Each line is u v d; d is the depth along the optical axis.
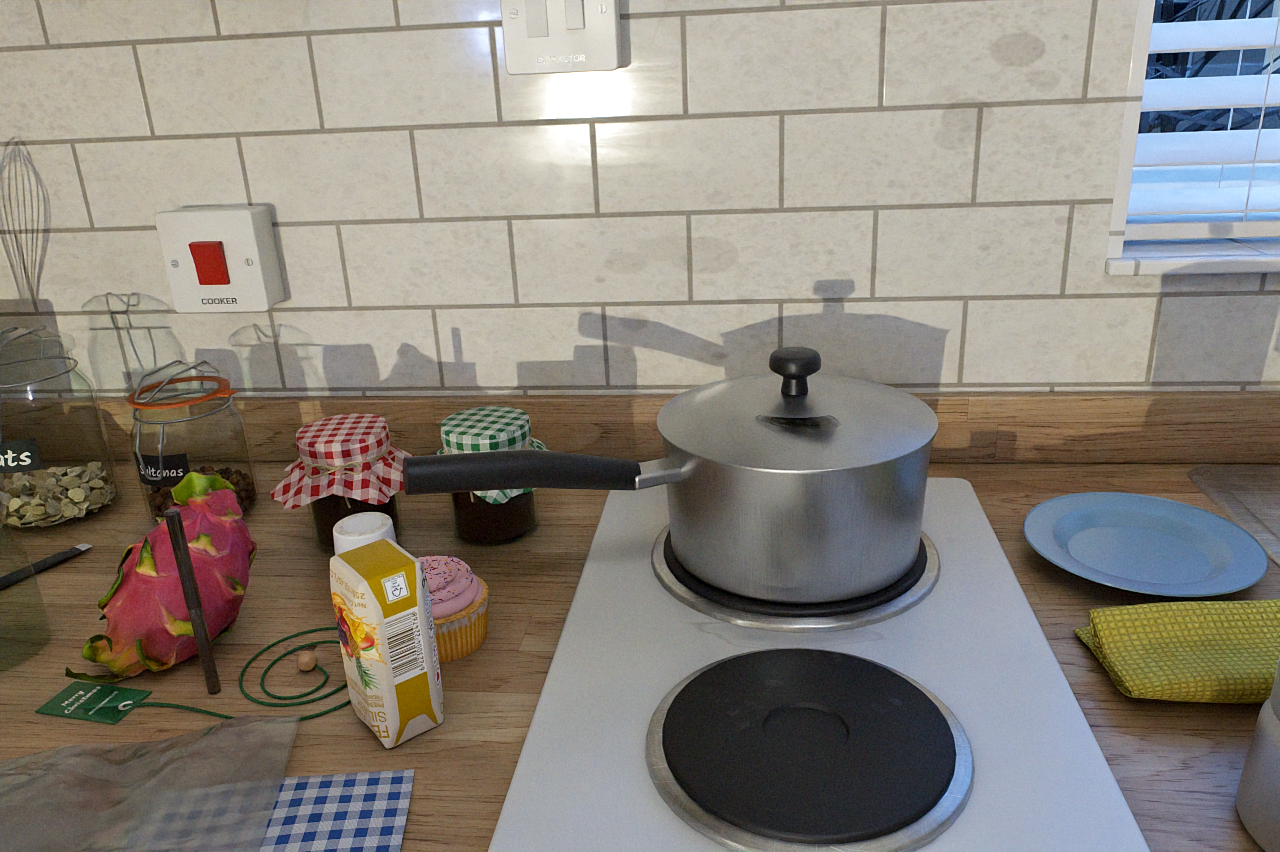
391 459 0.728
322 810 0.472
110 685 0.581
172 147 0.823
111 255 0.864
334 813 0.470
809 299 0.809
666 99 0.765
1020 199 0.762
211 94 0.803
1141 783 0.468
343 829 0.460
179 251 0.818
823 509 0.570
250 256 0.813
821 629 0.586
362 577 0.483
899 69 0.738
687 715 0.504
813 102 0.754
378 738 0.524
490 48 0.766
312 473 0.699
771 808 0.440
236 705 0.557
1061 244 0.771
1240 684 0.501
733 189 0.784
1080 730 0.493
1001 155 0.752
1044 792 0.454
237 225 0.804
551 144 0.787
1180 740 0.495
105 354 0.900
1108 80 0.725
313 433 0.713
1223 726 0.503
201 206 0.839
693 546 0.623
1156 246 0.805
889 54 0.735
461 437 0.695
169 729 0.540
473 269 0.832
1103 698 0.529
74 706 0.561
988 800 0.451
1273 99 0.765
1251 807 0.429
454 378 0.870
